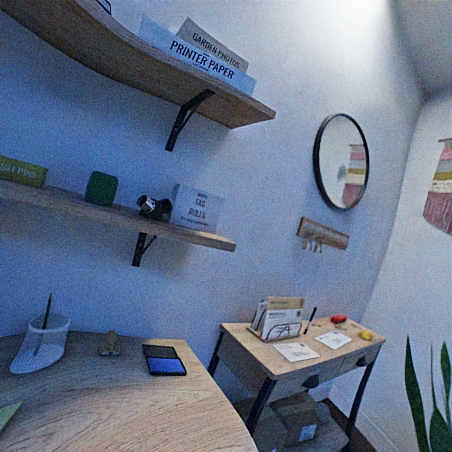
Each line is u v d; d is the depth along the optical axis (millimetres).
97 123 568
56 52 494
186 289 809
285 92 866
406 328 1354
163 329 789
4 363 472
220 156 783
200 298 844
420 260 1383
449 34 1231
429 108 1538
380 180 1372
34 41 479
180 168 724
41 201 366
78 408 414
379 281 1604
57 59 496
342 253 1251
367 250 1419
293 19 820
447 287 1245
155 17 580
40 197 364
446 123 1440
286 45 827
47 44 487
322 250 1145
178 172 723
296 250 1045
